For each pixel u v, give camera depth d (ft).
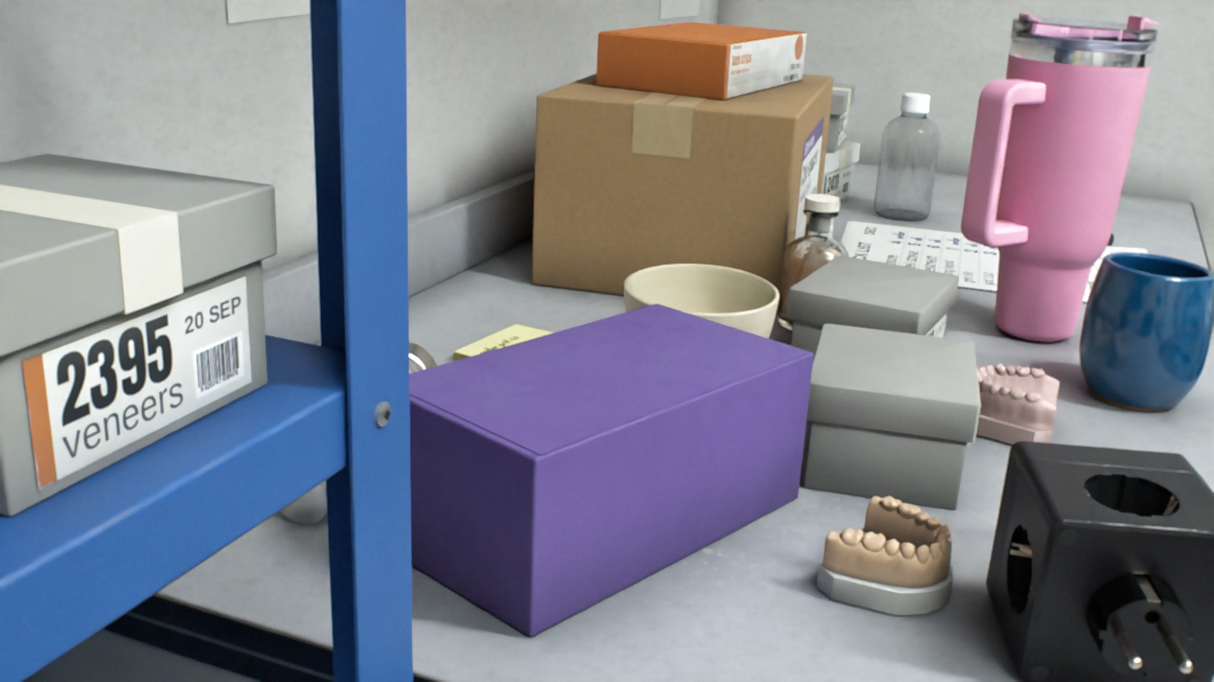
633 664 1.642
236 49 2.465
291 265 2.701
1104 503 1.686
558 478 1.638
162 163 2.322
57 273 0.933
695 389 1.856
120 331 1.023
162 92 2.289
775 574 1.890
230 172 2.514
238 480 1.096
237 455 1.089
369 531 1.313
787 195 3.053
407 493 1.379
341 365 1.300
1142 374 2.564
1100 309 2.607
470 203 3.385
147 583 1.002
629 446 1.736
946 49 5.086
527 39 3.695
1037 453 1.728
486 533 1.704
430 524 1.797
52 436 0.969
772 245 3.103
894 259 3.753
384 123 1.205
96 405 1.010
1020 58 2.849
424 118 3.207
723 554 1.943
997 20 4.974
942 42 5.084
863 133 5.324
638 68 3.291
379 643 1.376
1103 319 2.598
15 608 0.871
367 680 1.364
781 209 3.067
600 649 1.672
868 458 2.137
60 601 0.912
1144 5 4.746
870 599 1.796
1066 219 2.877
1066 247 2.904
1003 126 2.762
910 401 2.073
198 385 1.131
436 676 1.595
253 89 2.537
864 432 2.124
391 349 1.292
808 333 2.682
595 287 3.271
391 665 1.412
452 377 1.856
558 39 3.903
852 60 5.250
